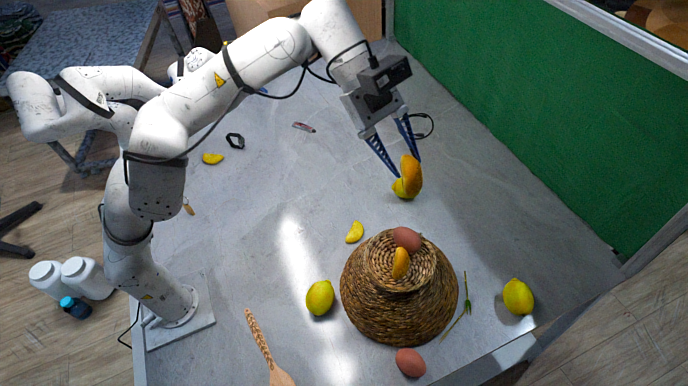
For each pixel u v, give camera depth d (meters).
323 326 1.037
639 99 0.887
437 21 1.530
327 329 1.032
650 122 0.887
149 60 3.659
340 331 1.026
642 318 1.854
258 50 0.550
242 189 1.368
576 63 1.008
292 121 1.585
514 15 1.148
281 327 1.043
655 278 1.975
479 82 1.422
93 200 2.575
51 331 2.012
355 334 1.018
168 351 1.023
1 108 3.277
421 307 0.940
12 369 1.901
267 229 1.251
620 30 0.833
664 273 1.989
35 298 2.140
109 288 2.090
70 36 2.432
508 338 0.986
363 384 0.940
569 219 1.198
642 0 2.679
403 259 0.889
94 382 1.836
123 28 2.452
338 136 1.509
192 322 1.056
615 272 1.079
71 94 0.889
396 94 0.650
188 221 1.293
